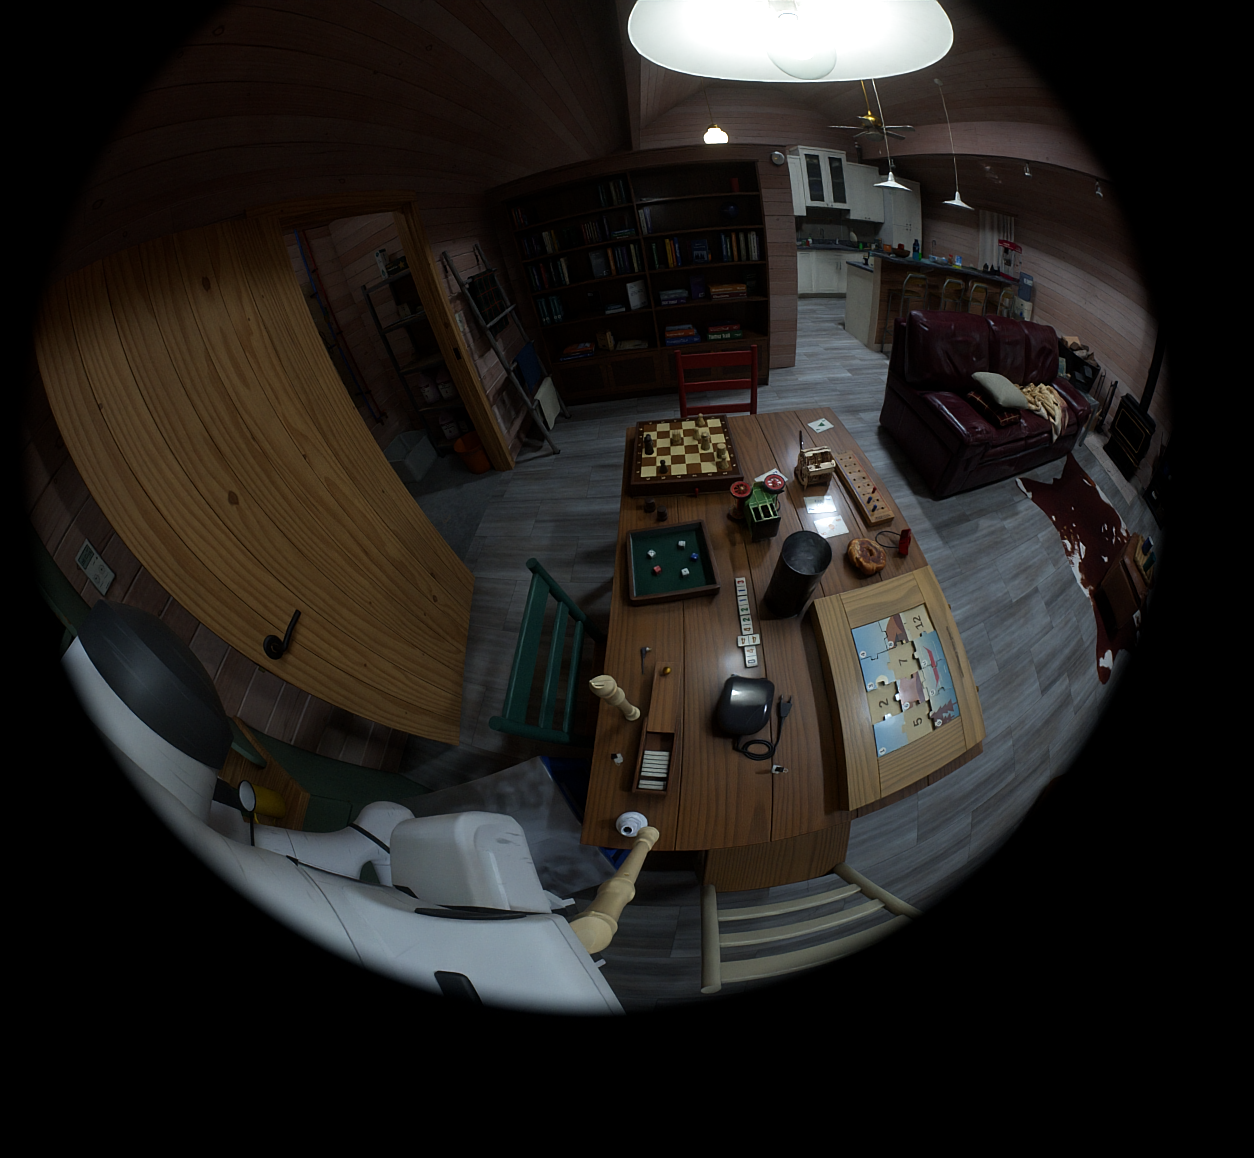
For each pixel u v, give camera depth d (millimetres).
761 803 288
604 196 2025
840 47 145
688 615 664
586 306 2814
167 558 243
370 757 722
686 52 250
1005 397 903
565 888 237
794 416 1138
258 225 535
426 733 816
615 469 2259
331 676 582
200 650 320
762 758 363
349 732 702
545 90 1461
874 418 2019
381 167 1124
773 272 2394
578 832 373
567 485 2230
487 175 2217
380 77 568
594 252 2305
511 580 1683
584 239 2244
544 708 542
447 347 1918
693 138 3795
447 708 1009
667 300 2432
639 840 189
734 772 359
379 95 661
